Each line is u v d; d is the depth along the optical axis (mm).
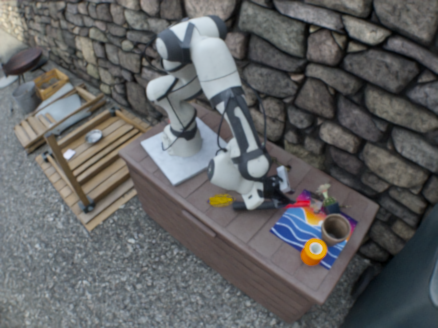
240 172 813
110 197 1825
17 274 1429
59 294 1376
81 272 1480
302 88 1222
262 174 809
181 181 1227
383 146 1085
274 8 1087
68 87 2761
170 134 1283
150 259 1553
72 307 1322
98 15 1947
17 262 1488
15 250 1546
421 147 914
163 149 1318
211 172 882
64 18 2489
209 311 1351
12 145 2272
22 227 1675
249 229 1074
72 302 1351
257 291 1233
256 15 1111
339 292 1379
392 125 1024
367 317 860
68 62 3019
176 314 1338
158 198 1387
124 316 1320
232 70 751
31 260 1509
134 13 1668
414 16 664
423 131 890
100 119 2341
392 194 1153
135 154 1356
